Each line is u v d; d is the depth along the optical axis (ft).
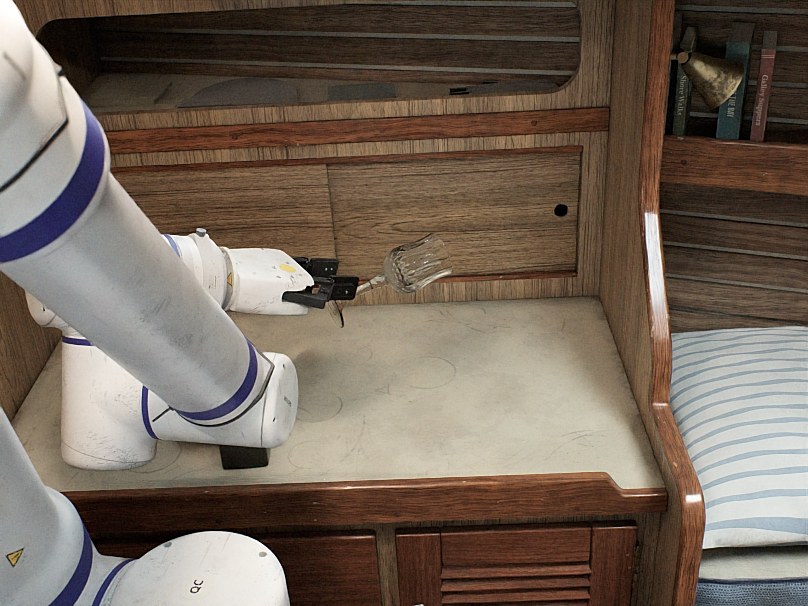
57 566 2.704
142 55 6.358
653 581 4.506
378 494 4.122
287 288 3.654
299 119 5.109
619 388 4.826
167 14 6.163
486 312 5.537
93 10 4.831
